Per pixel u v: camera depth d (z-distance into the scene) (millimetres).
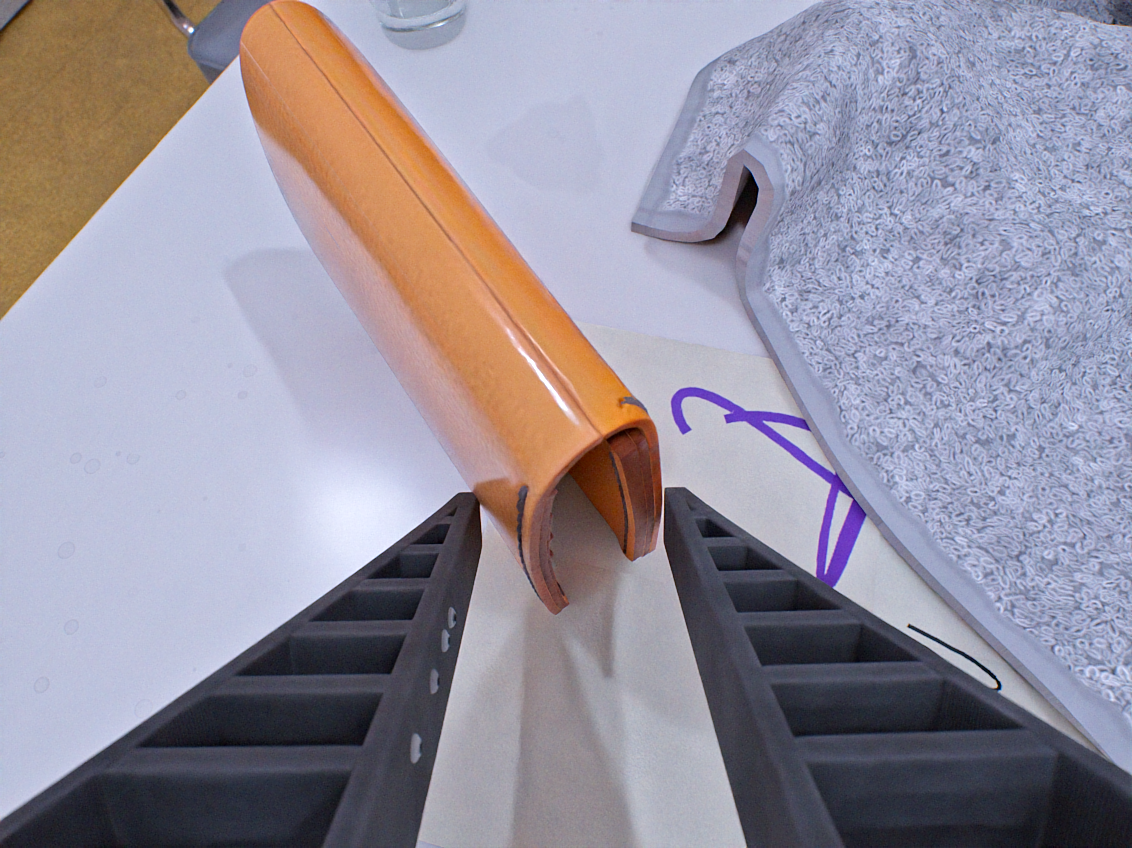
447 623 102
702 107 216
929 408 176
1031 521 163
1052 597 153
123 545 176
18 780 155
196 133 229
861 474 170
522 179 216
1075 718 141
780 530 170
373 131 112
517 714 156
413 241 104
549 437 91
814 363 182
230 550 174
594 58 236
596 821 148
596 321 196
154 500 180
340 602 100
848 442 173
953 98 183
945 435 174
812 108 169
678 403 184
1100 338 179
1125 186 179
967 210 180
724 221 188
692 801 148
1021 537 161
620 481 115
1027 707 153
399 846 71
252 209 216
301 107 118
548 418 92
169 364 196
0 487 183
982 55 194
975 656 157
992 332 173
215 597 170
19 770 156
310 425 187
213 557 174
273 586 170
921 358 179
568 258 204
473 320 98
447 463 181
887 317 185
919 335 181
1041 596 153
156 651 165
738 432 181
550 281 201
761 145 163
